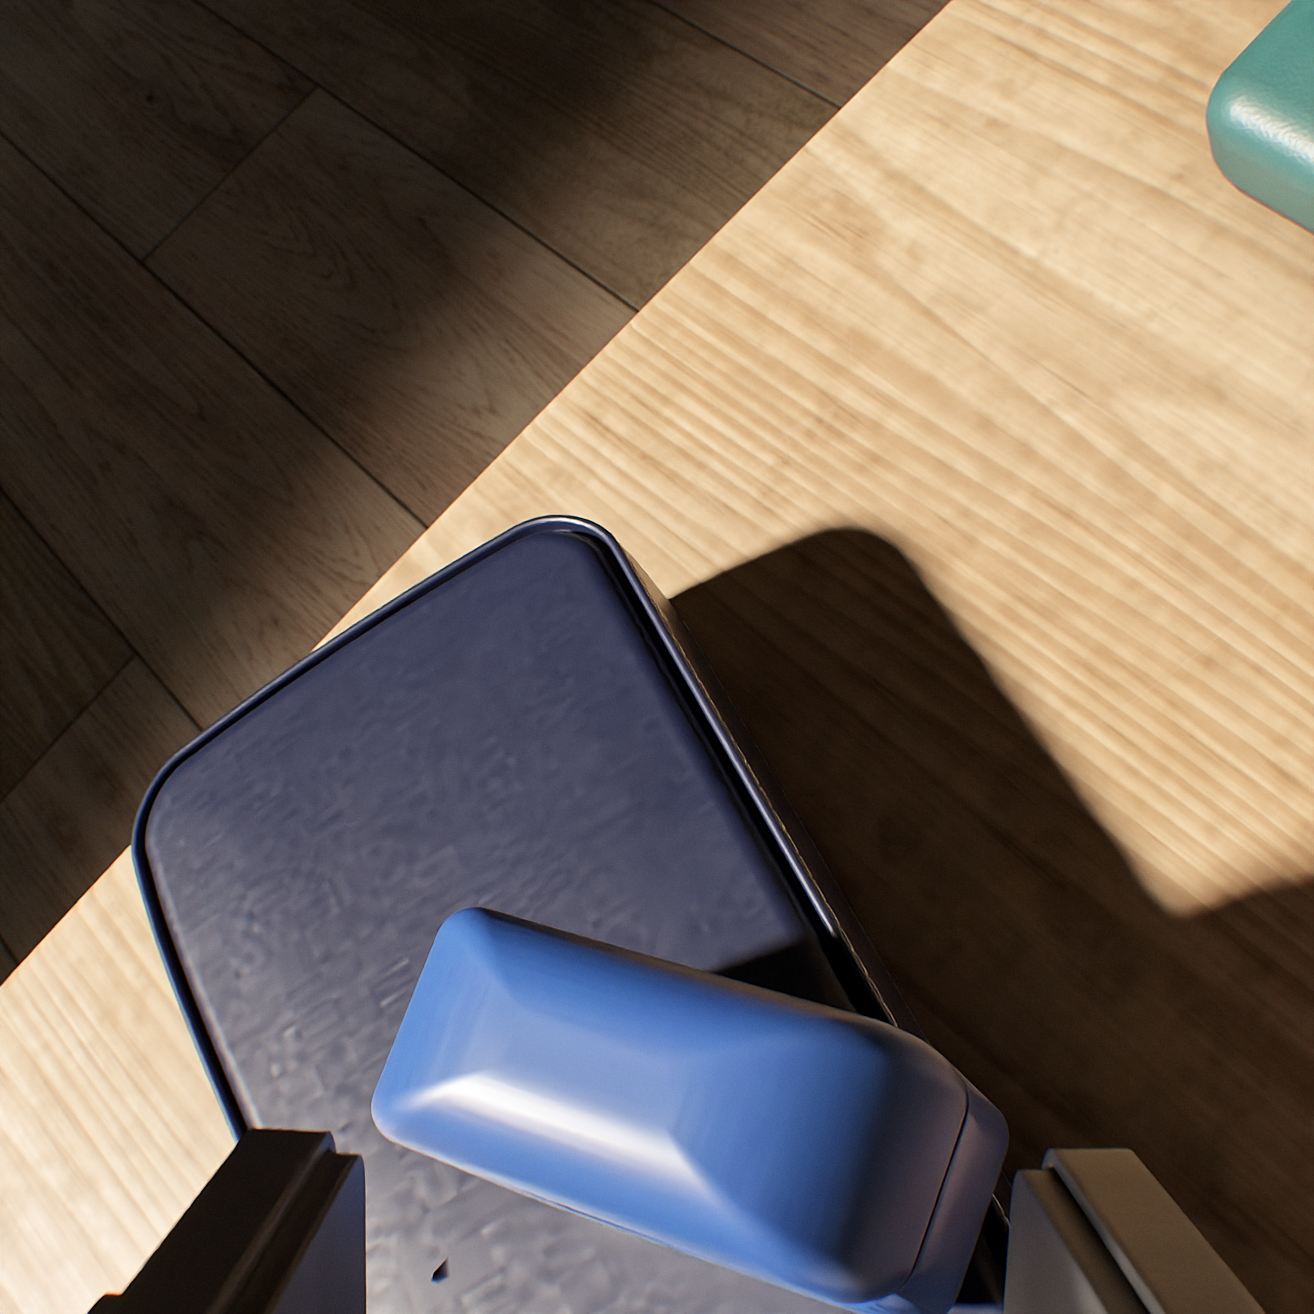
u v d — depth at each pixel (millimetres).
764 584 268
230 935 234
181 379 1396
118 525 1359
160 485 1359
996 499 260
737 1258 150
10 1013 285
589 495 285
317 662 251
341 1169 111
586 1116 154
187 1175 262
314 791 238
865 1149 151
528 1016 160
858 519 267
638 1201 152
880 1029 154
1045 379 265
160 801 248
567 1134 155
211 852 240
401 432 1296
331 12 1512
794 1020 153
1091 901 233
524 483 290
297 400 1344
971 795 244
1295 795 229
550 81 1386
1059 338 267
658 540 277
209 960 234
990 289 274
